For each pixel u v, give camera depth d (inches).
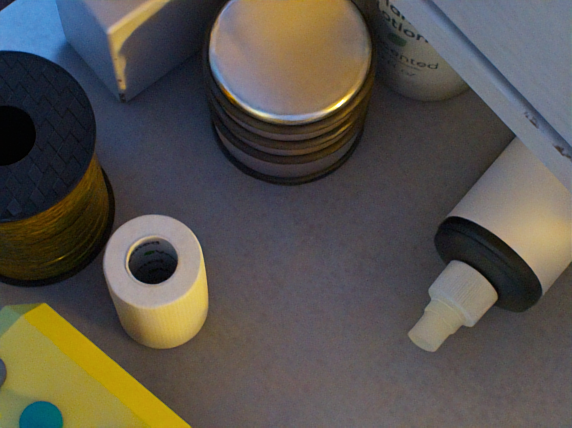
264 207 31.41
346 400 30.17
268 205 31.42
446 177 31.67
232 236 31.20
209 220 31.31
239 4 29.29
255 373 30.32
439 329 29.18
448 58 16.29
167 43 31.04
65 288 30.81
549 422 30.09
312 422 30.02
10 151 29.93
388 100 32.19
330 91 28.73
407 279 30.97
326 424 30.01
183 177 31.59
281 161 30.25
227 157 31.63
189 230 28.13
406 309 30.77
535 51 14.57
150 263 29.49
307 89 28.70
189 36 31.51
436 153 31.83
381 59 31.31
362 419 30.05
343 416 30.07
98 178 29.32
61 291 30.79
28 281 30.72
